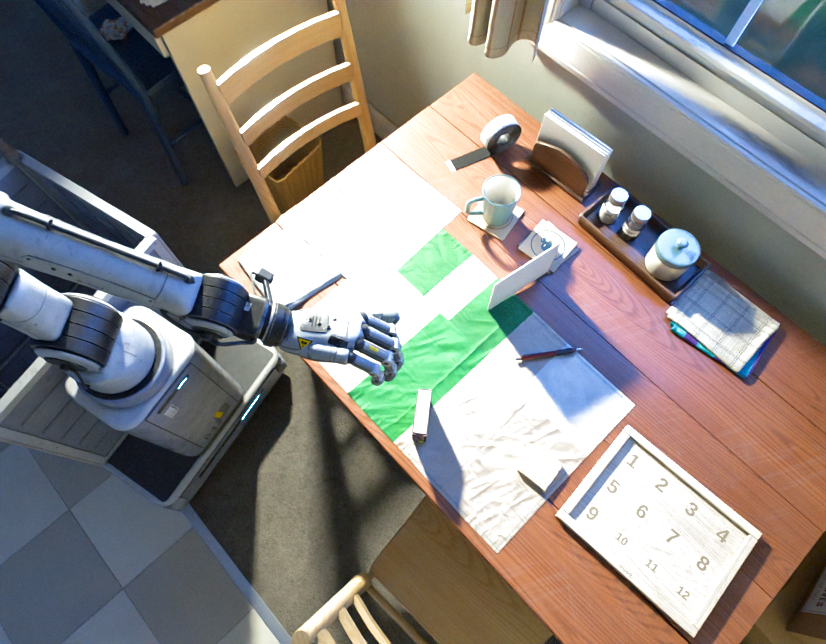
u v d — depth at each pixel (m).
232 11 1.650
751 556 1.024
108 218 1.430
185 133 2.048
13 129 2.315
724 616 0.989
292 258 1.248
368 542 1.730
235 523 1.751
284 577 1.694
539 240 1.255
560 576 1.014
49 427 1.350
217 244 2.114
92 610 1.664
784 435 1.104
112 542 1.732
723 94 1.140
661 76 1.174
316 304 1.211
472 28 1.212
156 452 1.652
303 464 1.817
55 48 2.476
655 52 1.193
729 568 1.005
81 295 1.057
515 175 1.331
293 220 1.288
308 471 1.809
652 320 1.194
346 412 1.878
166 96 1.879
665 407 1.126
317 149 1.938
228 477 1.803
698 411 1.123
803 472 1.078
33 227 0.670
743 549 1.017
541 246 1.249
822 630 1.131
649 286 1.224
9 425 1.236
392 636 1.635
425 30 1.626
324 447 1.836
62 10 1.583
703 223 1.314
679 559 1.018
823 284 1.177
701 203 1.279
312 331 0.825
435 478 1.077
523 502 1.060
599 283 1.227
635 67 1.183
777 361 1.160
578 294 1.217
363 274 1.235
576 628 0.983
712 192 1.236
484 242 1.265
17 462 1.823
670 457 1.090
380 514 1.760
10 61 2.449
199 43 1.646
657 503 1.054
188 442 1.513
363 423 1.117
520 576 1.014
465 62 1.585
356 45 1.977
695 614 0.983
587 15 1.239
